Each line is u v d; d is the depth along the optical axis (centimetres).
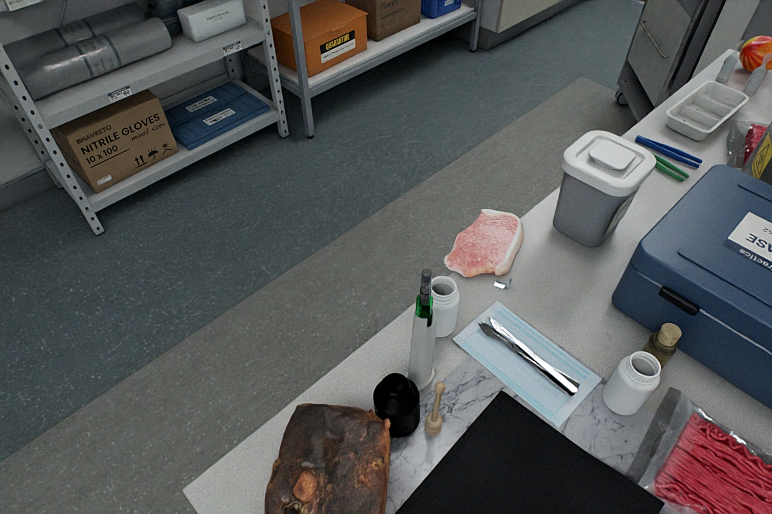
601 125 243.9
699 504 55.7
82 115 170.3
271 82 218.4
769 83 118.0
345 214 205.3
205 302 177.6
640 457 62.2
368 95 261.2
